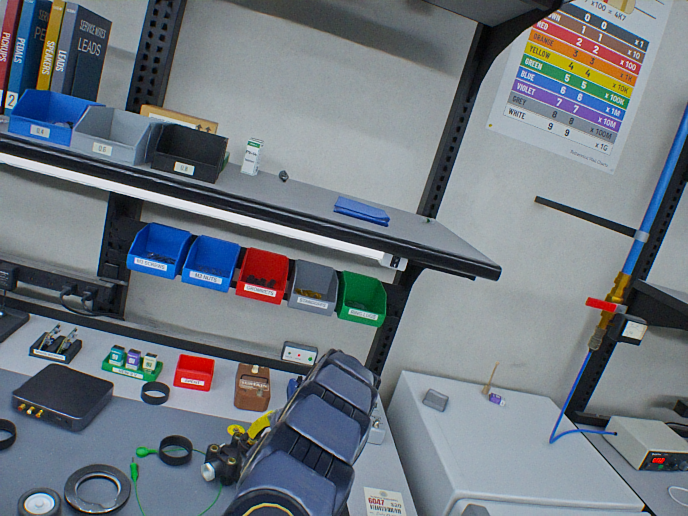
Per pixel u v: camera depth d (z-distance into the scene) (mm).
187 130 827
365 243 744
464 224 1327
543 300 1431
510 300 1416
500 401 1281
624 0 1199
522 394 1395
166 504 693
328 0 1117
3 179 1132
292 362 1201
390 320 1212
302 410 313
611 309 898
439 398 1217
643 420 1343
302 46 1141
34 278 1034
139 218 1114
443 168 1181
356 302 1162
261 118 1178
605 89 1265
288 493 256
